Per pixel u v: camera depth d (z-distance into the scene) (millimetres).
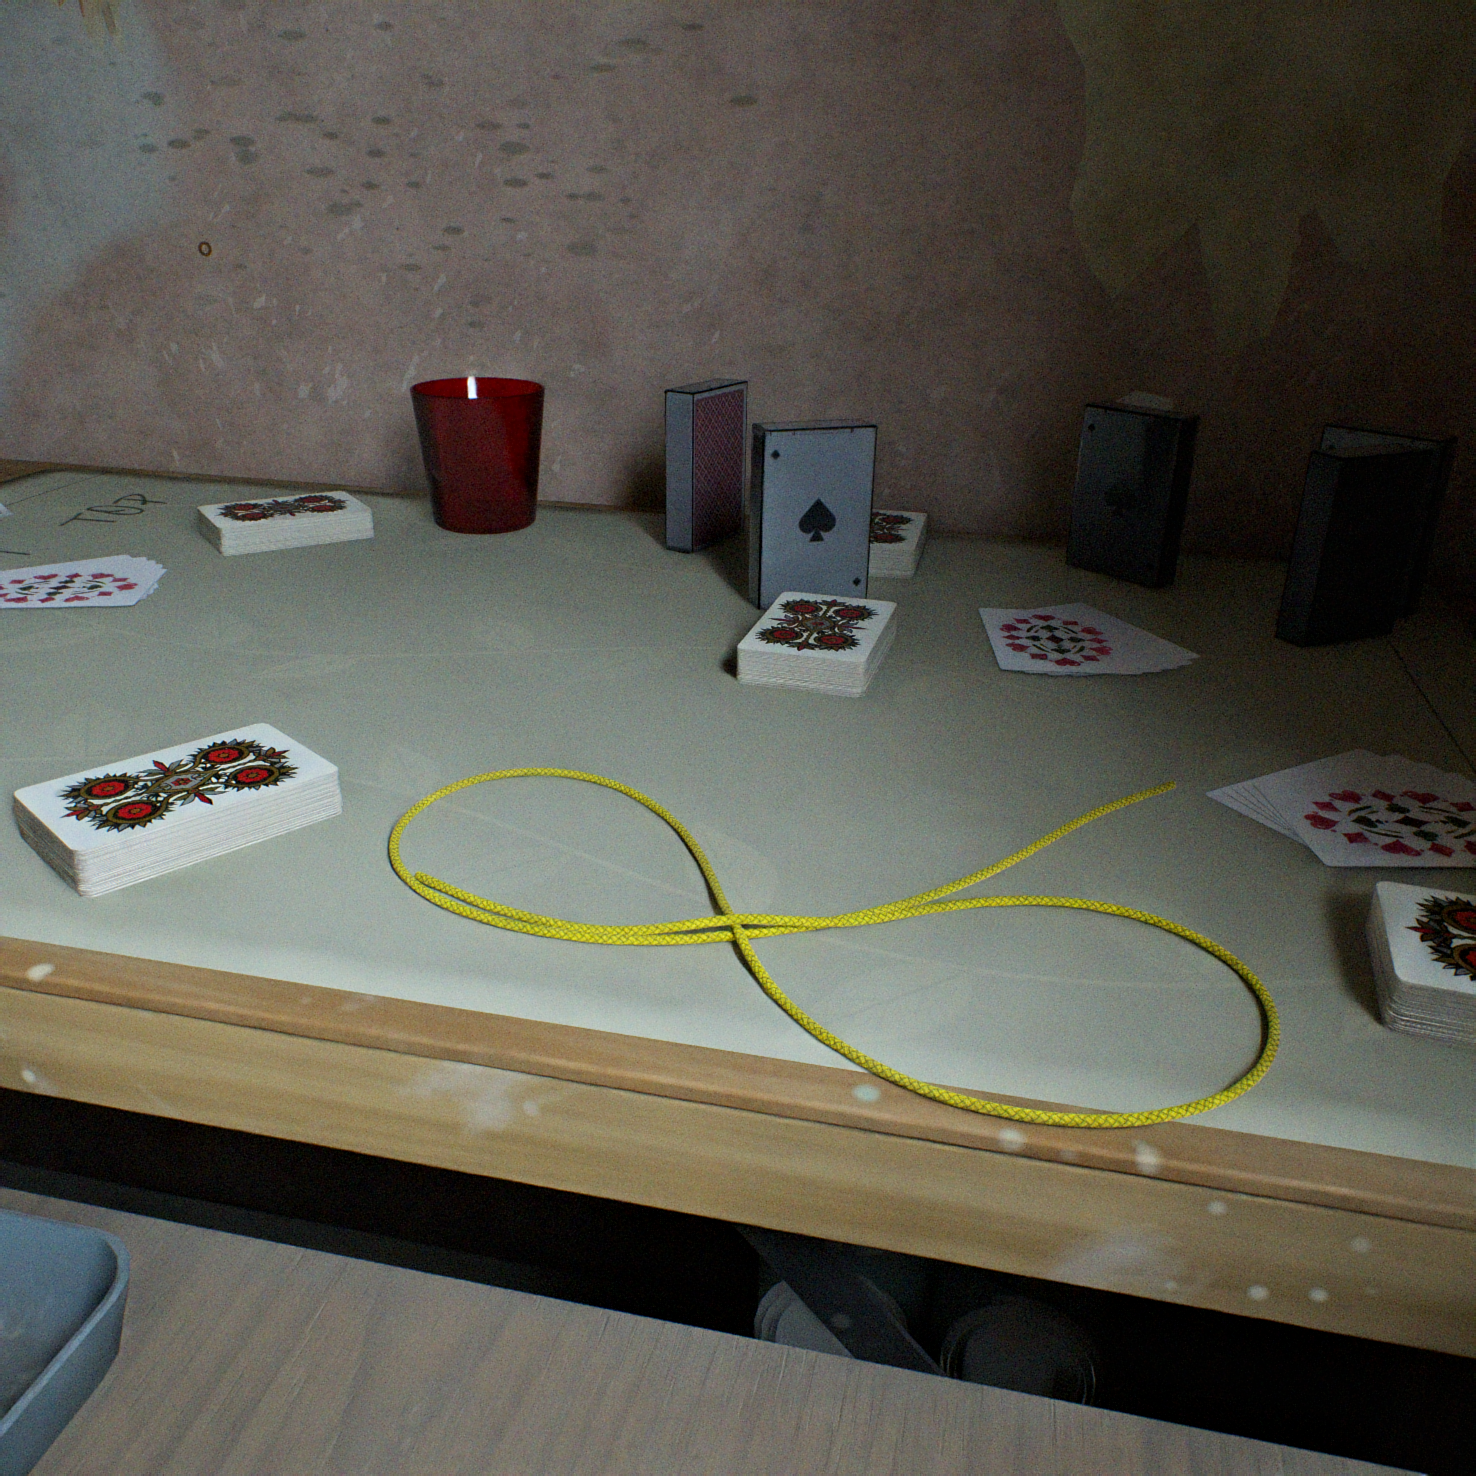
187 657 589
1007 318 784
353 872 417
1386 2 683
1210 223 740
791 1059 334
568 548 766
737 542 785
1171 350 770
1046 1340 577
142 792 430
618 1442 234
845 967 373
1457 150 701
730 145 781
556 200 815
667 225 806
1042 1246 322
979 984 367
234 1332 254
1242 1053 341
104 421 946
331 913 394
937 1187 322
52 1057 374
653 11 762
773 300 810
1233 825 459
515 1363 249
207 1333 254
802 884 415
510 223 827
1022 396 799
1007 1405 243
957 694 567
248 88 831
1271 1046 338
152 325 909
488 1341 253
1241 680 590
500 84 796
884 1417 240
